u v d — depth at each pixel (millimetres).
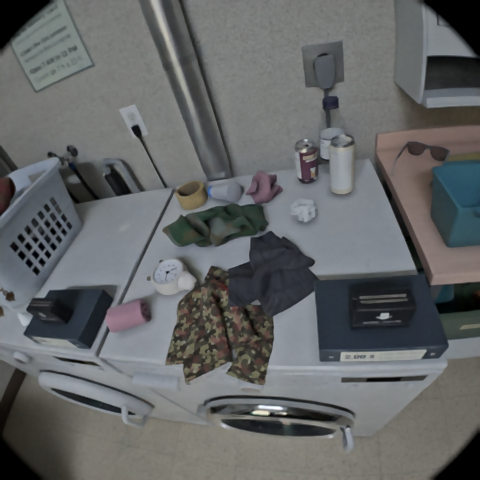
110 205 1036
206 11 659
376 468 930
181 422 1255
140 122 921
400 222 1101
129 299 661
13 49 740
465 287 1009
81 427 1333
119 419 1328
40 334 584
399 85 682
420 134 803
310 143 734
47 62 783
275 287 570
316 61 685
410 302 366
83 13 671
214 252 701
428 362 396
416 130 798
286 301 543
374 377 438
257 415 611
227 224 652
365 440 1016
